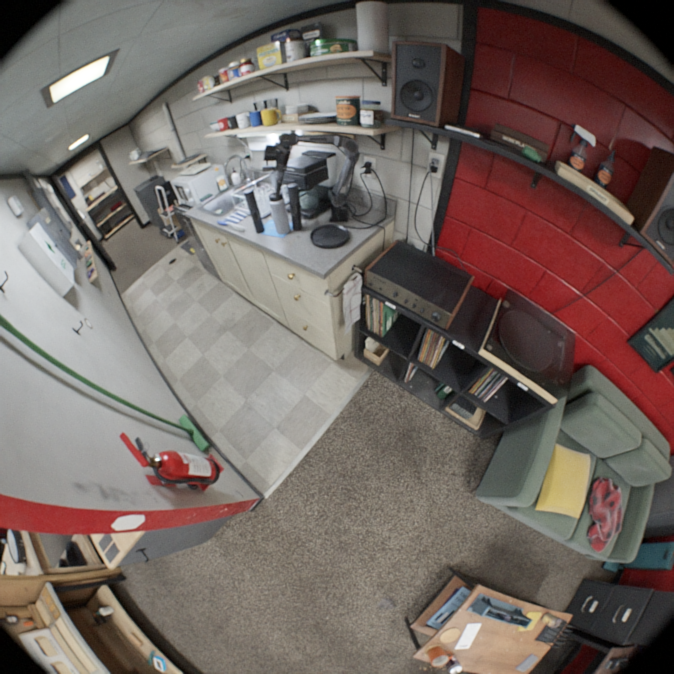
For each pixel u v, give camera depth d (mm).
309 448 1447
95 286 1495
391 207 1128
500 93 408
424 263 1037
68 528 196
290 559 1073
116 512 322
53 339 505
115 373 903
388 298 1076
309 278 1082
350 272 1123
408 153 849
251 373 1746
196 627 703
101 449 441
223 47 645
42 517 140
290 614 852
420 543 1080
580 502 639
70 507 205
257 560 1062
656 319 409
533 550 884
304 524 1196
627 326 572
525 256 833
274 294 1505
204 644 618
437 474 1300
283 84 814
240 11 275
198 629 695
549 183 542
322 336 1490
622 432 578
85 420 455
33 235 458
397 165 931
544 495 740
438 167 815
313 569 1036
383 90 649
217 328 1988
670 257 195
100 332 1040
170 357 1863
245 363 1792
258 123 933
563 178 365
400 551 1067
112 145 1968
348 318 1231
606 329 681
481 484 1087
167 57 469
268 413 1582
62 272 684
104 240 3630
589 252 579
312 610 873
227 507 877
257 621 805
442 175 837
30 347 326
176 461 598
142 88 772
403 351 1342
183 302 2201
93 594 511
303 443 1467
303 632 772
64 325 641
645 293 429
